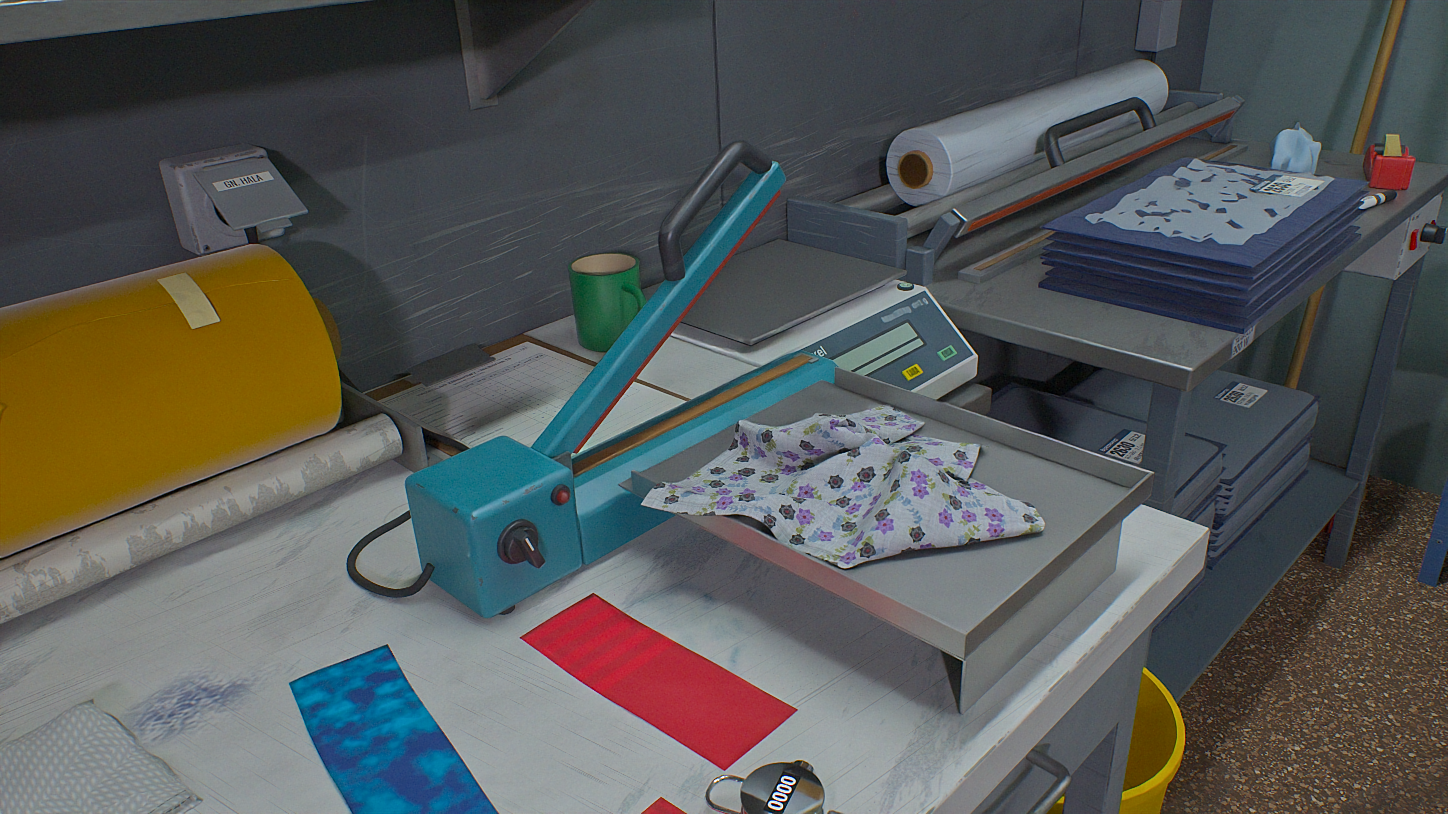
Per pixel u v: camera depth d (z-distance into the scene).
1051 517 0.774
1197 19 2.445
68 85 0.894
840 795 0.632
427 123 1.139
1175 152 2.076
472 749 0.678
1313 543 2.351
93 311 0.806
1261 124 2.496
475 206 1.210
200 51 0.959
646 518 0.879
